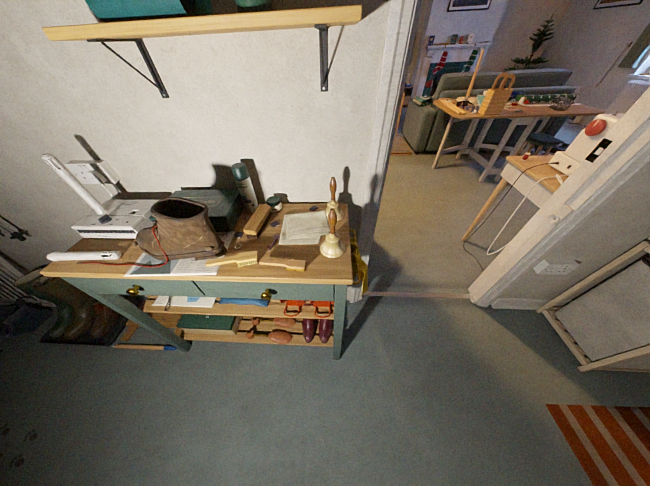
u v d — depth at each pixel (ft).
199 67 1.865
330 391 3.545
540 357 3.776
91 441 3.215
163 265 2.102
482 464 2.876
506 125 9.070
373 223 3.065
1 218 3.454
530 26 14.037
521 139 7.018
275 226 2.470
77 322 4.362
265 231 2.415
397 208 7.201
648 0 9.910
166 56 1.823
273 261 1.982
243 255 2.028
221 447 3.107
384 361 3.837
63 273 2.094
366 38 1.669
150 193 2.905
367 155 2.346
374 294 4.832
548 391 3.420
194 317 3.868
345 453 3.008
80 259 2.161
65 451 3.146
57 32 1.354
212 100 2.045
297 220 2.491
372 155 2.282
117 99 2.086
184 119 2.185
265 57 1.789
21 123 2.312
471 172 8.808
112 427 3.325
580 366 3.592
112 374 3.871
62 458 3.093
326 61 1.770
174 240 1.925
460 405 3.340
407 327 4.264
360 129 2.156
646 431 3.035
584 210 2.656
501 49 14.917
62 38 1.374
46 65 1.919
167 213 1.931
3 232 3.717
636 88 10.096
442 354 3.880
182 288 2.250
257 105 2.053
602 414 3.186
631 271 3.059
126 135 2.341
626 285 3.111
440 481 2.783
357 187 2.648
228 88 1.966
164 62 1.853
